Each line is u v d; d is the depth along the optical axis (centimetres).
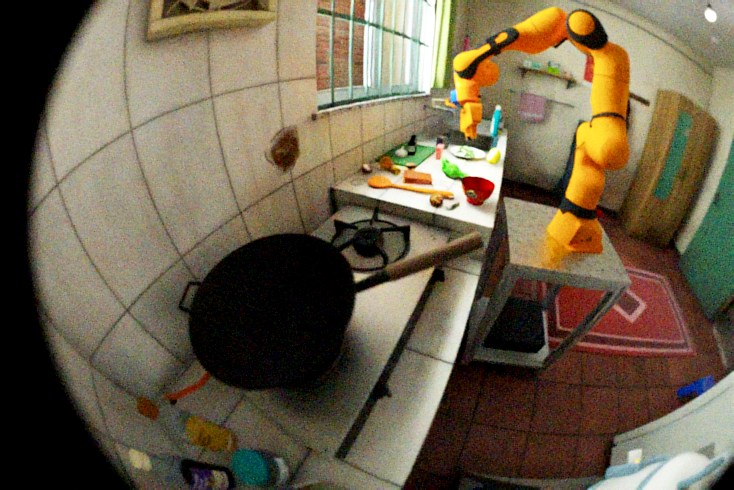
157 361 21.9
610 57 34.2
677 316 104.0
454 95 76.9
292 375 24.1
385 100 97.4
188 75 23.0
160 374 21.6
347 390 31.3
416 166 96.3
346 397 30.2
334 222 64.6
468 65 60.2
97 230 10.8
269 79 43.3
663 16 68.5
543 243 65.3
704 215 127.1
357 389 31.7
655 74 129.9
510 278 62.0
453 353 47.8
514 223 73.6
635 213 194.1
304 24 44.0
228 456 17.6
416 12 113.6
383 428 32.6
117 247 15.8
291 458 23.1
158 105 19.3
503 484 26.5
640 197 186.7
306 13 42.4
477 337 82.0
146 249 23.1
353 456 26.7
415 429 32.9
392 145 121.3
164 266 27.8
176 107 23.6
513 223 73.5
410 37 104.2
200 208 36.1
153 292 24.5
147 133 19.1
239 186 45.8
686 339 82.7
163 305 26.9
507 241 67.7
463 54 60.1
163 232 27.2
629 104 163.3
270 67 41.8
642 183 184.3
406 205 73.9
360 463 25.6
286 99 51.1
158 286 26.0
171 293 29.4
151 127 19.5
